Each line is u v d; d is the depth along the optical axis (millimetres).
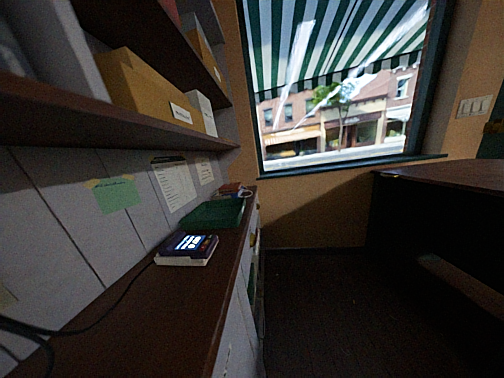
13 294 198
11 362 191
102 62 241
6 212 200
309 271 1100
